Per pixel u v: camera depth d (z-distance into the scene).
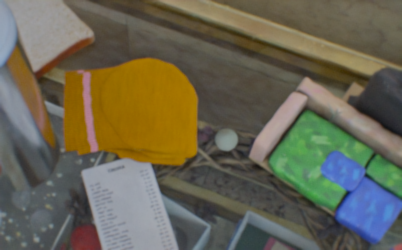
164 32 1.064
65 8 0.756
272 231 0.958
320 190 0.673
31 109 0.577
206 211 1.201
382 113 0.679
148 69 0.732
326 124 0.701
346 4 0.849
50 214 0.971
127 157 0.688
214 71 1.107
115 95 0.719
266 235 0.965
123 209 0.678
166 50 1.108
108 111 0.711
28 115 0.577
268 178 0.913
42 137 0.625
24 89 0.549
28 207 0.974
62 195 0.983
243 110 1.181
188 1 0.775
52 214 0.971
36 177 0.665
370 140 0.687
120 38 1.131
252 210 1.248
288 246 0.957
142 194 0.685
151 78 0.728
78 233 0.810
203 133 0.897
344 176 0.677
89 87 0.726
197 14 0.768
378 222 0.661
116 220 0.673
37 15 0.752
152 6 0.783
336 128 0.699
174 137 0.687
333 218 0.868
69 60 1.270
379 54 0.908
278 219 1.242
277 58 0.759
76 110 0.716
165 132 0.692
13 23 0.506
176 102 0.707
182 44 1.074
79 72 0.737
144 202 0.681
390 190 0.676
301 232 1.233
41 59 0.730
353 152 0.689
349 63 0.747
